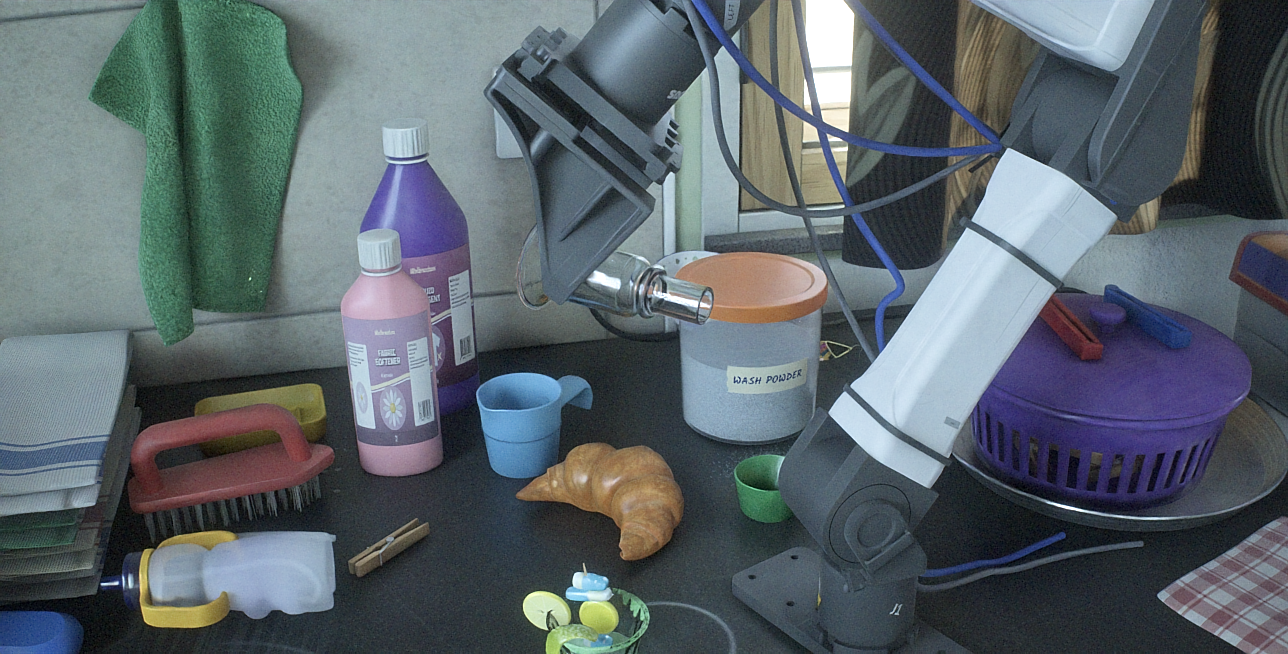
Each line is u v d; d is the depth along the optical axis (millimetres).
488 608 855
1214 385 917
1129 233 1214
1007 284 713
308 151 1129
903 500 737
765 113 1220
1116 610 834
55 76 1052
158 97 1029
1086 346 933
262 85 1094
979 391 736
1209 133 1276
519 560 909
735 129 1217
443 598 866
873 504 723
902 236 1129
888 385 733
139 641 817
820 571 793
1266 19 1188
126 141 1088
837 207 1274
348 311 968
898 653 785
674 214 1232
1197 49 669
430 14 1107
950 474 1010
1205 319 1441
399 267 968
